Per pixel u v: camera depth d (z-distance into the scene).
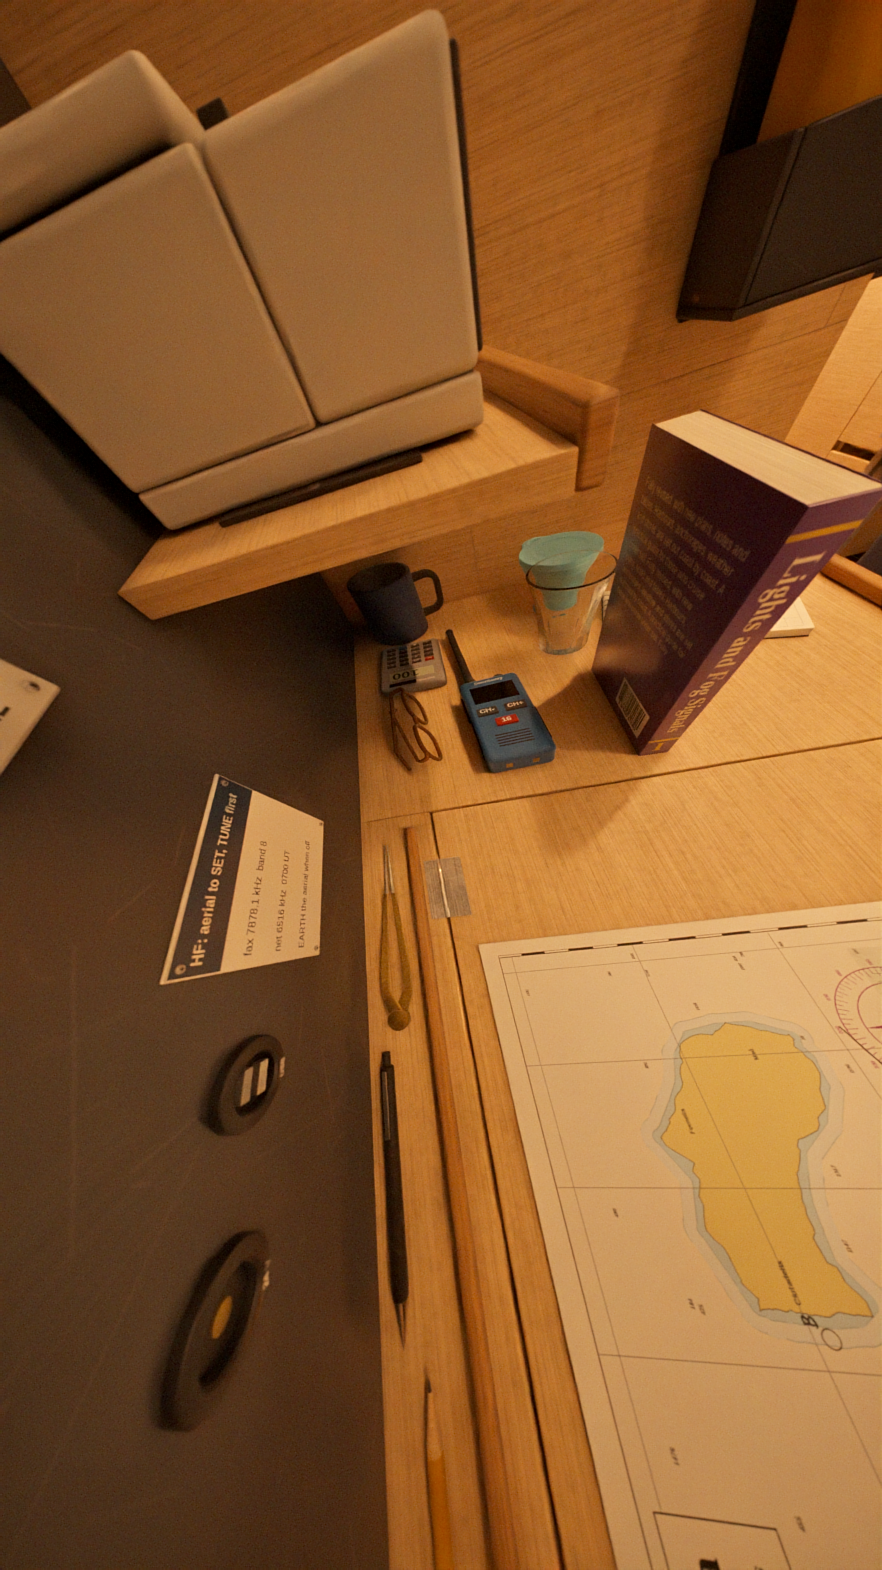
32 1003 0.089
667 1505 0.129
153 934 0.122
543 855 0.273
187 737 0.161
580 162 0.216
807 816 0.245
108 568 0.148
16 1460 0.068
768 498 0.129
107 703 0.130
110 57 0.178
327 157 0.091
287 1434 0.115
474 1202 0.183
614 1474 0.135
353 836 0.304
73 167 0.090
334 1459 0.128
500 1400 0.150
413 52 0.081
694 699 0.221
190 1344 0.095
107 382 0.123
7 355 0.115
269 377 0.126
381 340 0.121
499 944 0.244
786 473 0.130
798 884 0.225
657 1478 0.132
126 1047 0.105
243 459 0.147
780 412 0.340
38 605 0.117
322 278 0.108
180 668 0.170
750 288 0.222
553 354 0.289
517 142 0.208
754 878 0.232
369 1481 0.138
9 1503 0.066
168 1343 0.094
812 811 0.246
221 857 0.157
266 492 0.158
